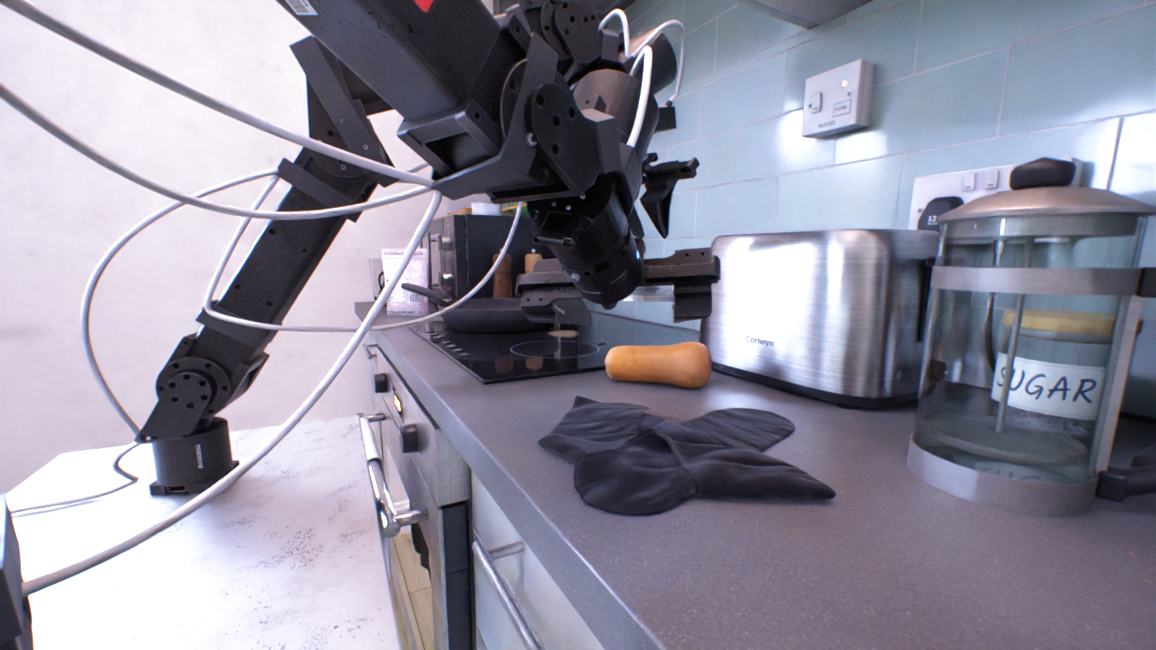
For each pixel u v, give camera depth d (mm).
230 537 384
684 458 354
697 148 988
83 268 1323
